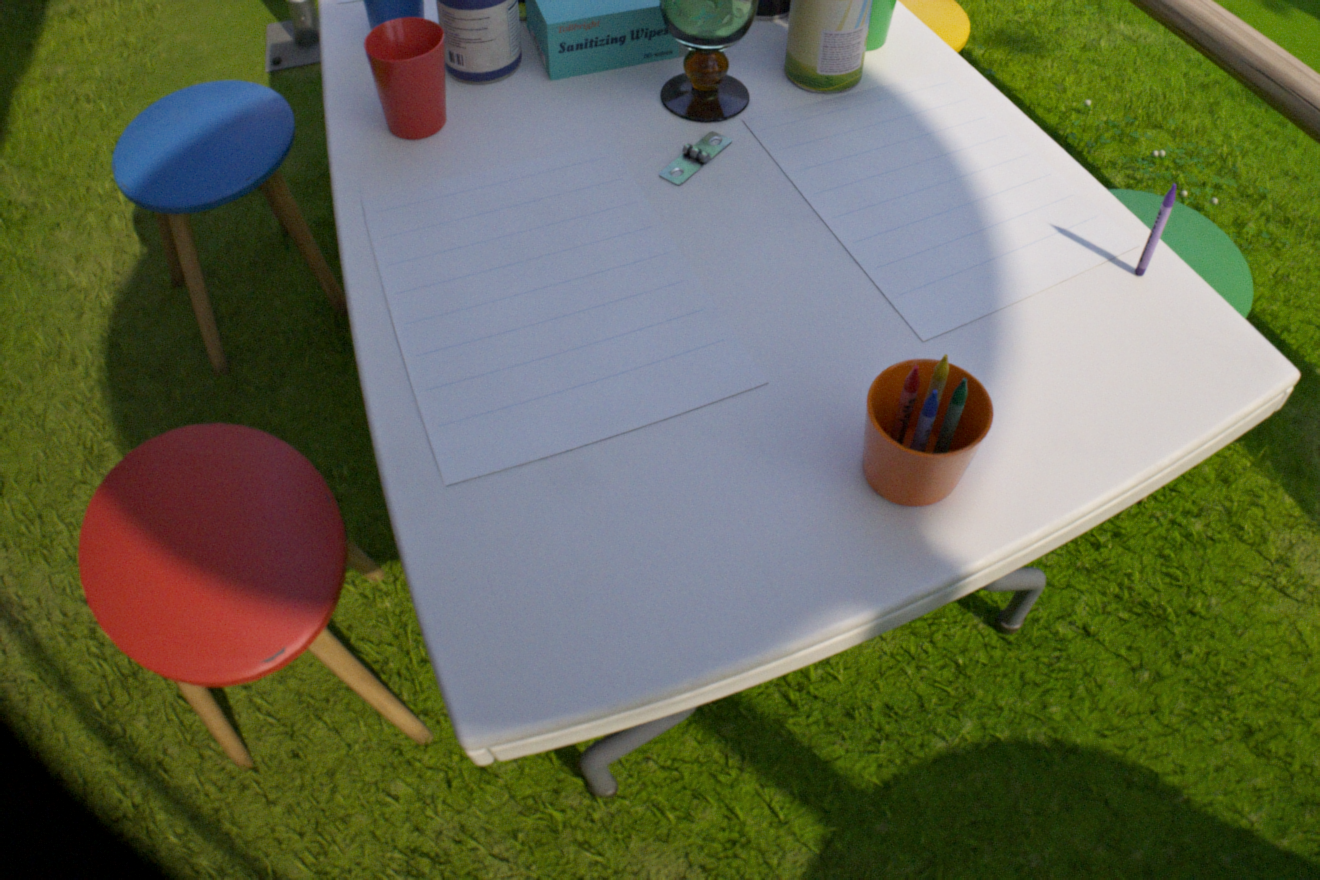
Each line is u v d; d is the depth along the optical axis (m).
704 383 0.575
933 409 0.474
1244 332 0.641
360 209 0.671
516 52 0.846
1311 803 0.670
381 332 0.572
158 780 0.560
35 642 0.634
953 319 0.642
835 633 0.434
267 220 1.353
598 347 0.590
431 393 0.535
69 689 0.605
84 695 0.608
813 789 0.733
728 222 0.712
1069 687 0.846
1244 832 0.654
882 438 0.479
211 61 1.707
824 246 0.699
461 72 0.823
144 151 1.011
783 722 0.802
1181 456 0.547
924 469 0.476
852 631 0.446
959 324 0.638
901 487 0.493
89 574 0.526
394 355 0.557
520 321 0.600
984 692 0.843
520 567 0.442
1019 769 0.756
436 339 0.574
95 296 1.128
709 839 0.671
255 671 0.513
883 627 0.461
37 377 0.967
